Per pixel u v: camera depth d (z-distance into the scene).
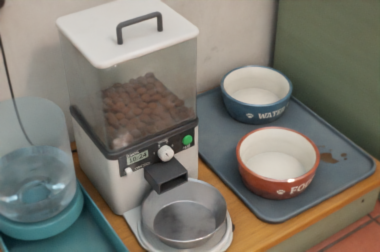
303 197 1.053
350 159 1.132
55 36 1.039
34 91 1.078
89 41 0.865
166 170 0.978
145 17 0.854
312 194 1.059
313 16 1.199
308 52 1.256
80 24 0.907
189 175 1.066
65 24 0.908
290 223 1.010
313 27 1.211
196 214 1.014
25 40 1.009
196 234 0.978
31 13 0.987
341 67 1.181
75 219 0.946
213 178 1.101
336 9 1.132
